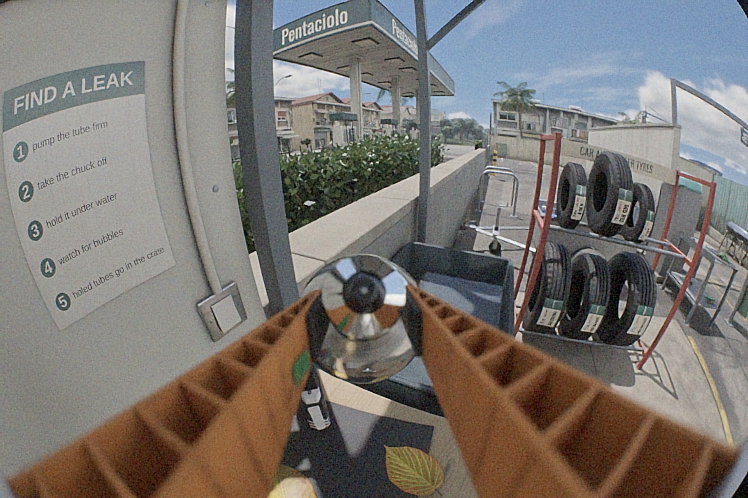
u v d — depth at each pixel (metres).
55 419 0.100
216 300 0.378
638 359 1.048
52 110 0.101
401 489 0.247
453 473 0.263
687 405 0.458
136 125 0.215
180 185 0.300
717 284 1.214
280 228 0.446
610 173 0.913
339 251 0.772
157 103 0.233
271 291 0.487
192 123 0.291
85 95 0.136
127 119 0.201
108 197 0.204
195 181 0.321
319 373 0.468
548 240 2.128
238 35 0.293
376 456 0.302
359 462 0.293
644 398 0.756
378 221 1.005
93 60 0.125
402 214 1.215
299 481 0.254
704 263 1.808
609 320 1.354
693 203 1.226
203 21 0.237
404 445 0.317
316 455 0.303
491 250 2.894
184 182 0.294
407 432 0.339
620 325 1.005
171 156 0.276
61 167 0.136
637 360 1.046
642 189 0.855
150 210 0.263
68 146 0.138
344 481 0.263
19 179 0.083
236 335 0.434
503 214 4.323
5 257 0.074
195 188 0.324
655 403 0.669
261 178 0.386
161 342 0.293
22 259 0.099
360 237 0.875
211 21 0.248
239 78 0.326
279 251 0.454
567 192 1.334
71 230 0.162
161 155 0.262
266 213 0.411
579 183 1.026
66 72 0.098
